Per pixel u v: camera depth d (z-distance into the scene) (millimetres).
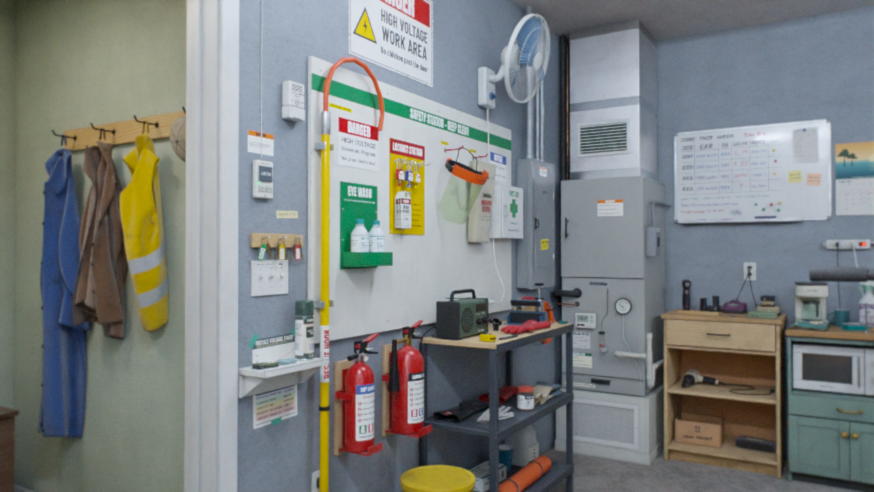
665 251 4479
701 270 4357
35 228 3022
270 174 2142
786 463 3983
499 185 3459
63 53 2917
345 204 2468
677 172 4434
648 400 3948
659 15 4037
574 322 4222
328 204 2332
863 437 3474
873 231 3863
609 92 4175
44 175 2987
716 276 4309
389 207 2717
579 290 4202
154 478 2549
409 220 2774
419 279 2911
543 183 3927
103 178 2627
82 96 2836
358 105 2549
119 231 2609
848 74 3937
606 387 4100
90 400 2779
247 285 2088
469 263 3306
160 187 2551
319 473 2363
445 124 3113
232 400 2013
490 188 3325
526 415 3027
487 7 3536
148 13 2602
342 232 2452
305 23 2324
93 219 2613
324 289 2321
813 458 3592
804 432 3616
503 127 3654
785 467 3909
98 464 2743
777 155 4121
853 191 3911
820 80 4013
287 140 2244
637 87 4083
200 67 2022
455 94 3233
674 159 4442
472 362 3363
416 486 2553
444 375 3124
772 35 4153
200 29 2023
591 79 4237
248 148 2094
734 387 4087
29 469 3025
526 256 3793
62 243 2710
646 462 3944
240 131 2068
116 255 2608
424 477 2655
